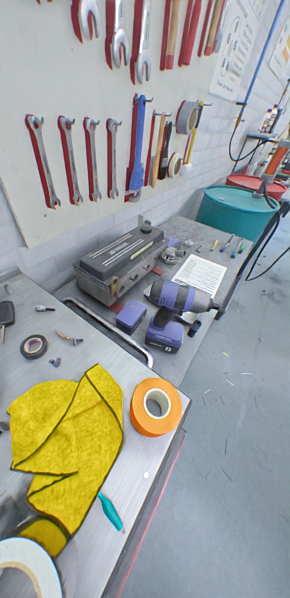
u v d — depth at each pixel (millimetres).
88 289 669
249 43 1094
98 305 722
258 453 1151
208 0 662
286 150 1244
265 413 1313
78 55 432
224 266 988
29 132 428
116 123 569
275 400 1381
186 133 871
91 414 327
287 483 1066
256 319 1931
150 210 1089
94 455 289
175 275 895
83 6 375
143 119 642
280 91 2310
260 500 1009
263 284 2360
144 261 711
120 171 723
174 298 434
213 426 1230
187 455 1114
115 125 585
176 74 712
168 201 1269
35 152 458
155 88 663
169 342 567
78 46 424
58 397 325
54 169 515
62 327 450
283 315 2006
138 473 282
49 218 576
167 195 1210
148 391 308
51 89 423
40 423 299
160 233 778
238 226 1330
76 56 430
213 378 1456
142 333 650
